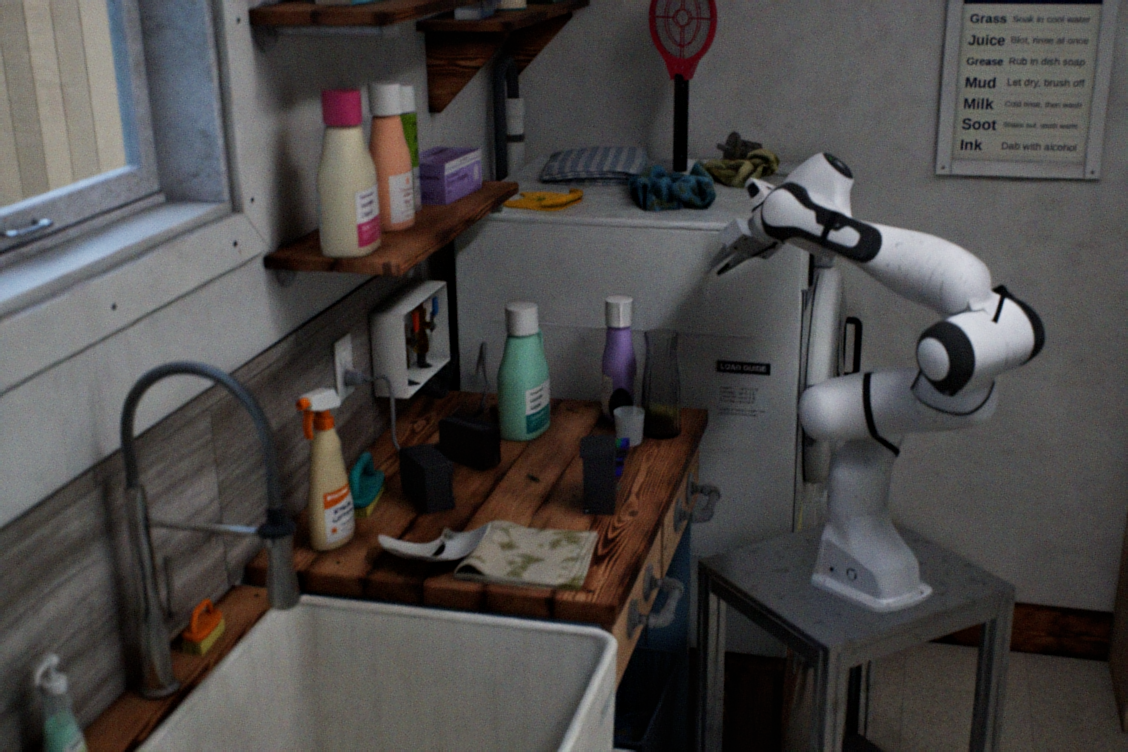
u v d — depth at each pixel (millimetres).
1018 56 3229
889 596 2484
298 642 2197
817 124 3401
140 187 2094
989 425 3543
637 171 3171
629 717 3063
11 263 1799
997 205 3360
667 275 2854
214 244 2068
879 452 2493
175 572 2045
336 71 2488
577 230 2870
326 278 2510
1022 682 3573
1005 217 3364
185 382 2055
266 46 2212
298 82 2345
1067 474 3536
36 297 1696
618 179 3166
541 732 2144
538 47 3393
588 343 2947
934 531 3674
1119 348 3401
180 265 1979
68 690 1802
